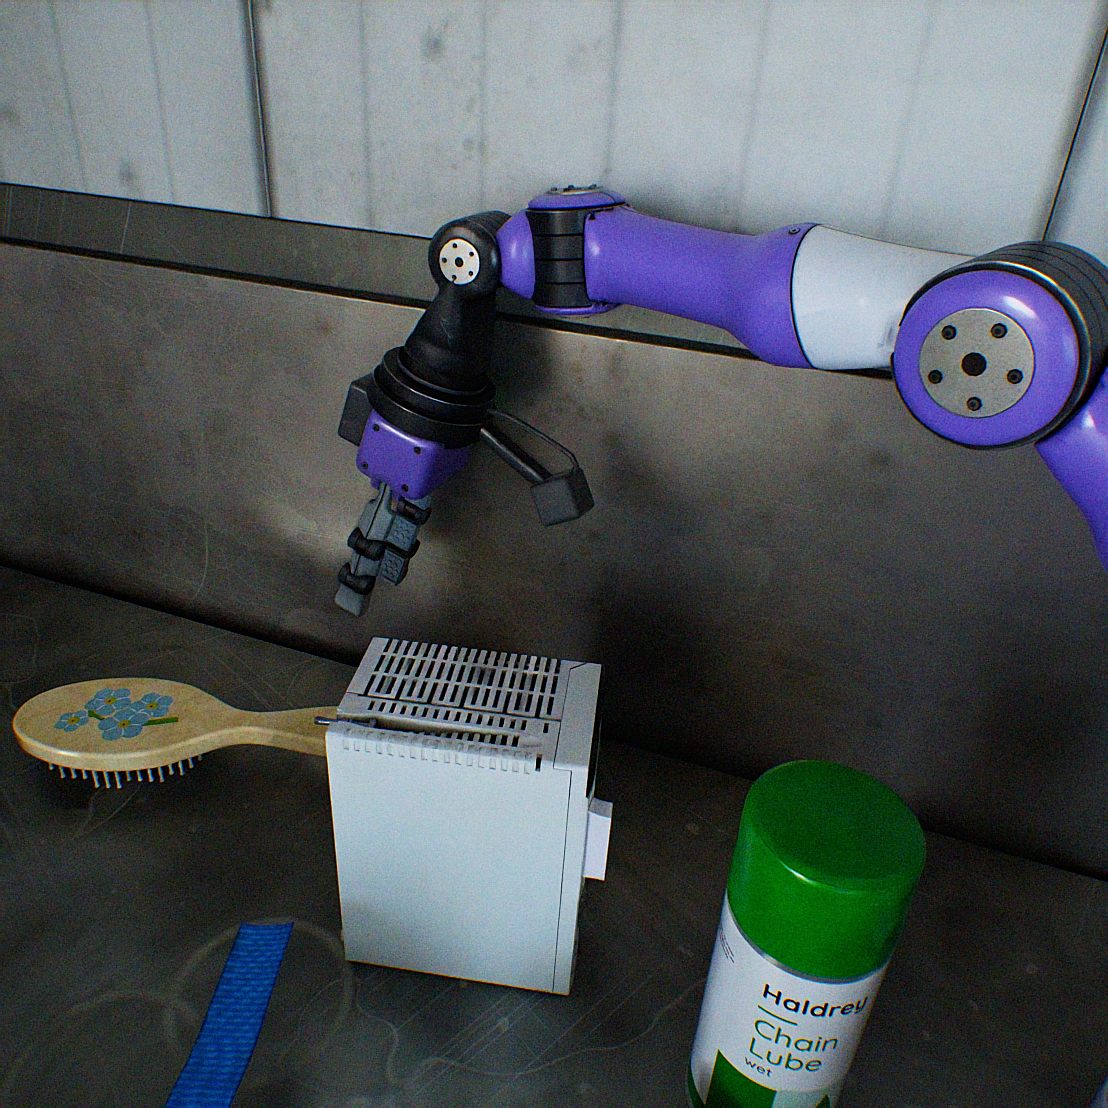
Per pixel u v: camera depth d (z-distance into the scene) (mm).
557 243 422
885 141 417
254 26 499
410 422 475
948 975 477
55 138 577
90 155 573
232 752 596
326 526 642
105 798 558
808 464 498
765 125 432
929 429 332
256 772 582
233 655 683
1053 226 409
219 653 685
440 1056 430
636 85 444
